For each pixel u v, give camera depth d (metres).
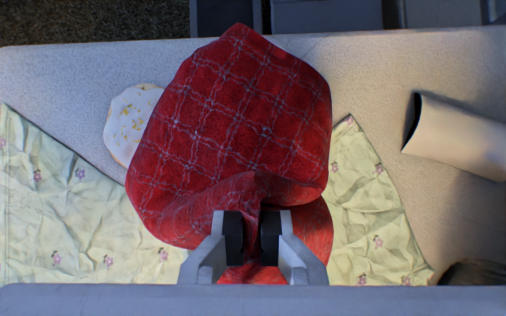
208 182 0.250
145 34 1.088
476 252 0.312
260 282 0.190
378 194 0.311
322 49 0.326
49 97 0.319
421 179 0.317
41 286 0.120
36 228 0.305
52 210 0.306
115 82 0.321
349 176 0.312
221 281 0.191
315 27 0.660
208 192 0.193
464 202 0.316
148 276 0.303
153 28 1.090
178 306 0.111
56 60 0.322
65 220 0.306
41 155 0.309
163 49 0.324
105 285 0.120
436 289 0.113
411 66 0.326
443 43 0.328
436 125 0.299
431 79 0.325
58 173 0.308
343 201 0.310
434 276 0.310
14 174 0.308
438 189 0.316
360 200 0.311
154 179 0.255
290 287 0.116
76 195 0.307
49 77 0.320
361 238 0.308
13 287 0.120
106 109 0.318
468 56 0.327
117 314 0.110
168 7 1.096
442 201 0.316
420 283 0.307
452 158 0.308
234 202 0.166
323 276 0.128
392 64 0.325
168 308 0.111
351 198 0.310
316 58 0.325
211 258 0.142
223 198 0.177
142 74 0.322
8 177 0.307
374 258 0.306
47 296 0.116
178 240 0.226
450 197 0.316
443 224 0.314
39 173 0.308
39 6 1.091
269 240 0.150
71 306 0.113
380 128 0.320
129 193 0.269
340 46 0.326
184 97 0.244
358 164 0.313
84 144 0.316
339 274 0.305
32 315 0.110
